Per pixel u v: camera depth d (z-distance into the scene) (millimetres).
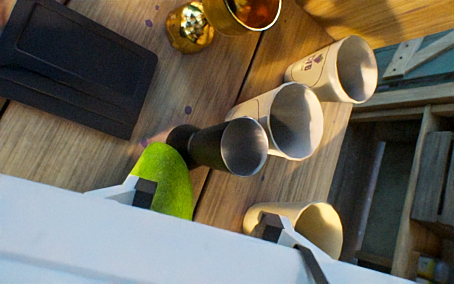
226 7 223
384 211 1851
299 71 354
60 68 245
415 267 1366
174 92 302
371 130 2004
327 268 125
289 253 126
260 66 360
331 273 122
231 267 107
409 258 1394
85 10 263
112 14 275
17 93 232
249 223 327
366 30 394
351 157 1893
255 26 260
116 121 268
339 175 1831
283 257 122
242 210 340
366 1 356
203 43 293
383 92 1722
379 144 2043
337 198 1815
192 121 312
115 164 272
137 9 286
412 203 1427
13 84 231
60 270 89
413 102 1591
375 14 368
